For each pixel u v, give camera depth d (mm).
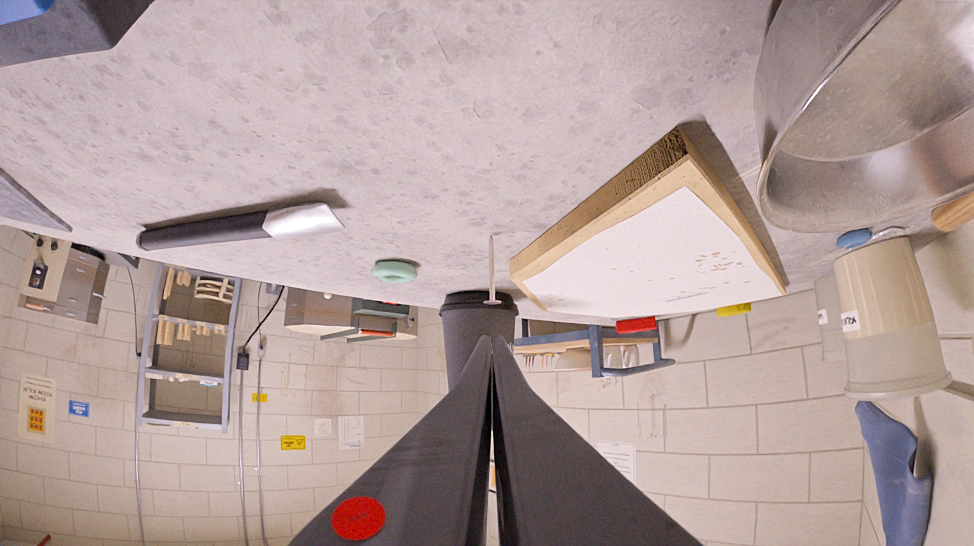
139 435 1230
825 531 568
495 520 1746
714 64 75
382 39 72
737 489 870
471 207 170
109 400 1154
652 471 1157
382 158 125
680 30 67
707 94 88
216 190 133
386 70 83
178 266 1500
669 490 1072
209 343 1745
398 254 238
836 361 733
